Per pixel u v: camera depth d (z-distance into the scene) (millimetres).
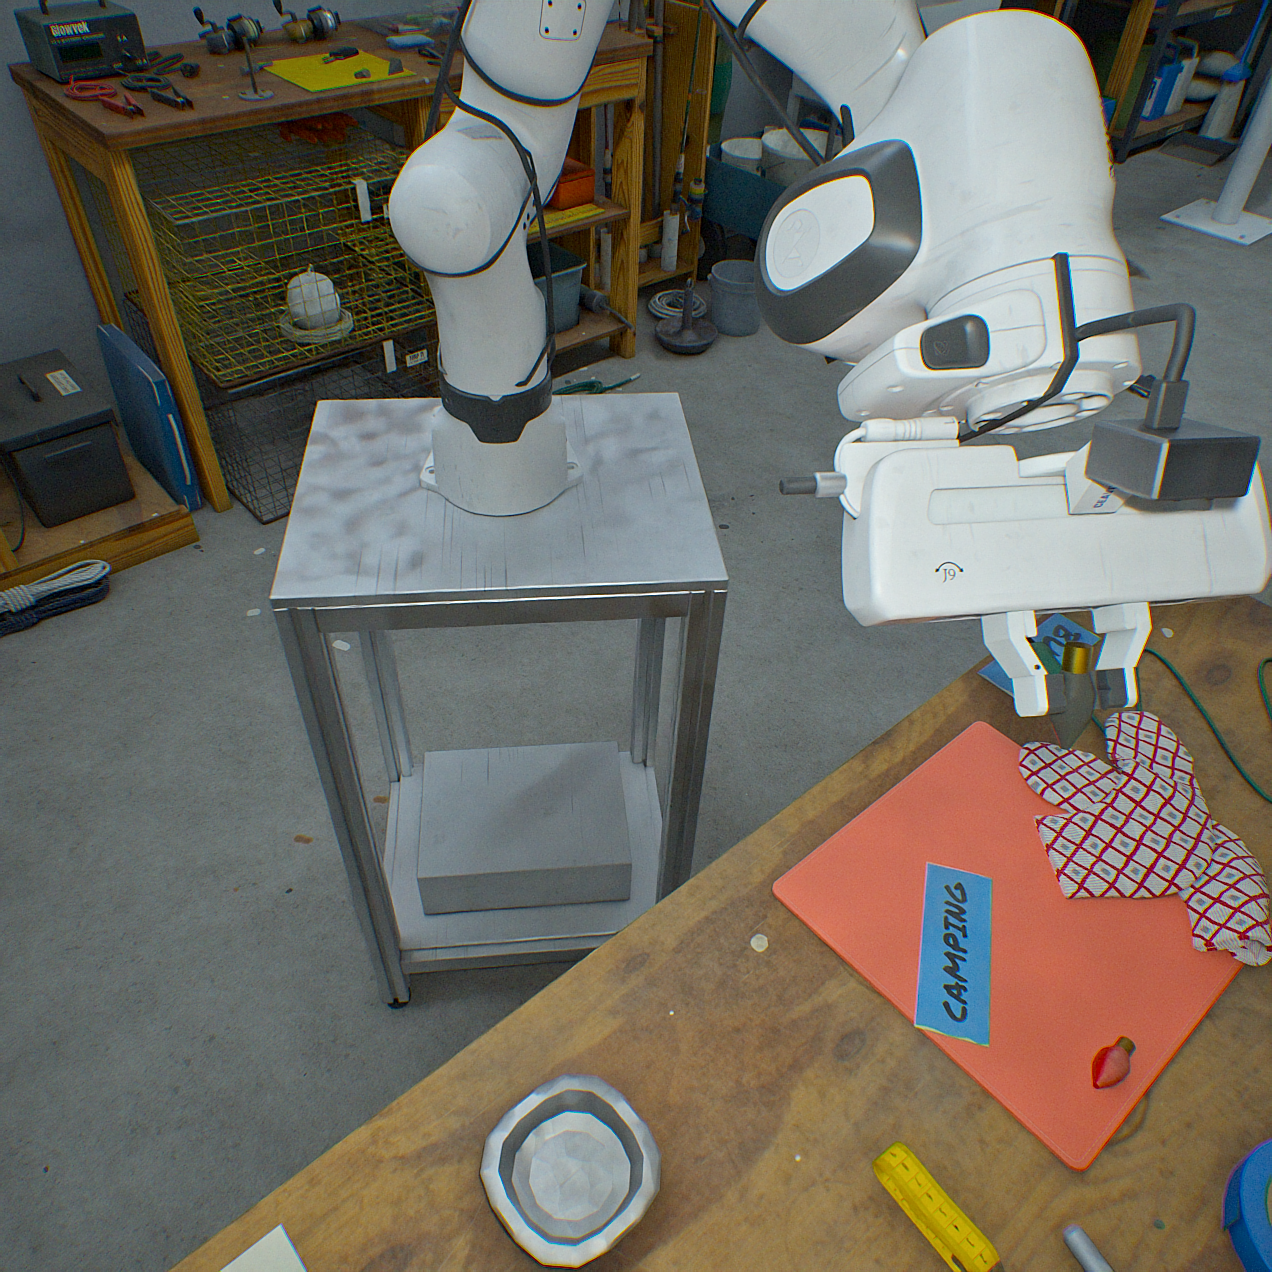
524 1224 571
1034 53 433
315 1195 598
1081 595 437
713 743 2010
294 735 1988
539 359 1023
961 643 2256
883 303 489
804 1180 614
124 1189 1375
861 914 748
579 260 2969
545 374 1055
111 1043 1523
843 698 2116
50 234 2454
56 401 2216
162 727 1991
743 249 3889
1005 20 440
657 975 710
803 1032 683
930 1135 636
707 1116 640
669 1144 627
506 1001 1594
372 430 1226
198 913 1690
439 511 1108
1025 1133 639
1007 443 2897
